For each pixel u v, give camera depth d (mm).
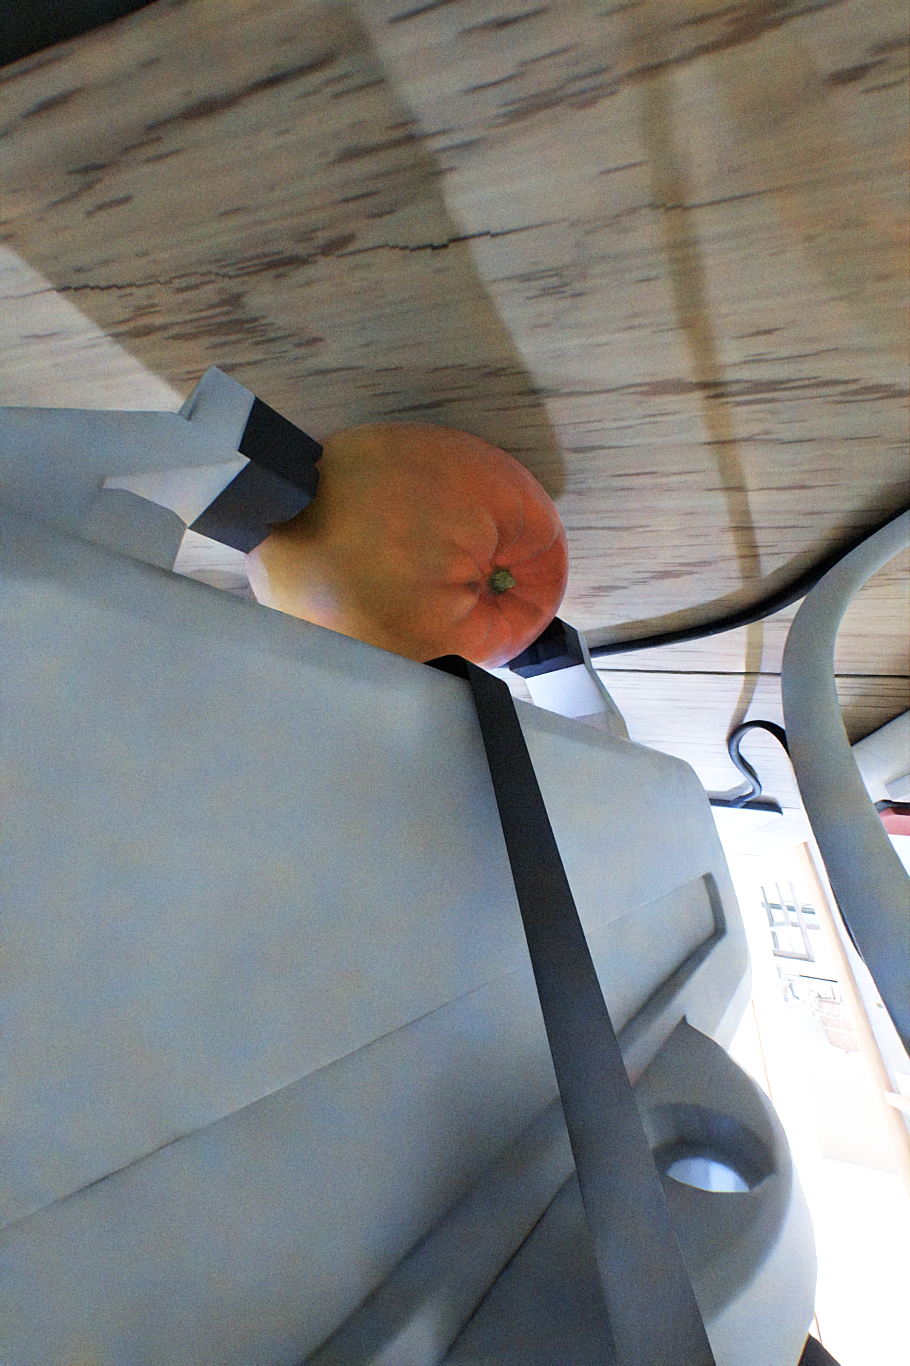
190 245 71
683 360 75
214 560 141
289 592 68
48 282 79
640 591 125
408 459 62
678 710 181
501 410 87
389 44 52
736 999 79
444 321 75
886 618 120
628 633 142
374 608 67
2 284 80
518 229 64
